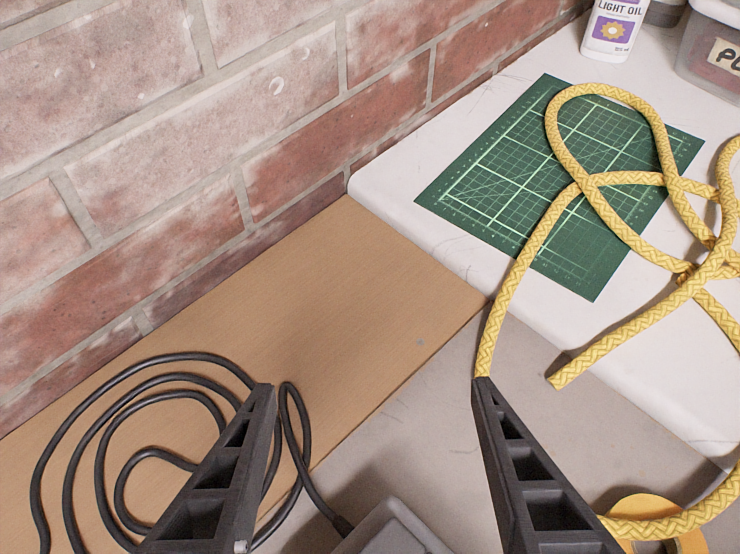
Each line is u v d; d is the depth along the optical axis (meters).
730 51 0.588
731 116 0.612
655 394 0.434
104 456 0.422
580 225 0.523
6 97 0.302
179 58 0.361
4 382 0.410
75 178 0.358
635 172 0.545
